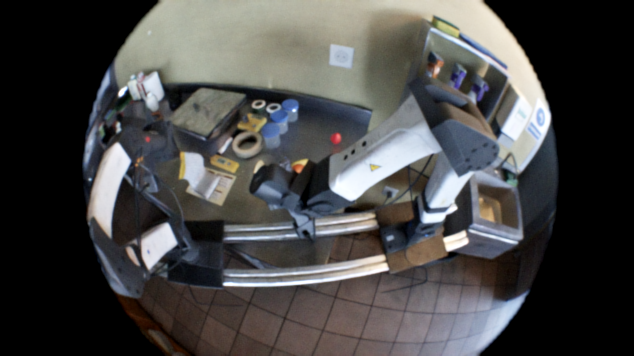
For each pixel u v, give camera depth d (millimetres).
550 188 859
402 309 1114
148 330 565
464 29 370
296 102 779
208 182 628
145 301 902
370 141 258
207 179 638
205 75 880
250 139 761
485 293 1075
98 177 136
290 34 618
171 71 896
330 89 778
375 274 1272
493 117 561
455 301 1096
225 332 957
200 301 1061
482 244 617
